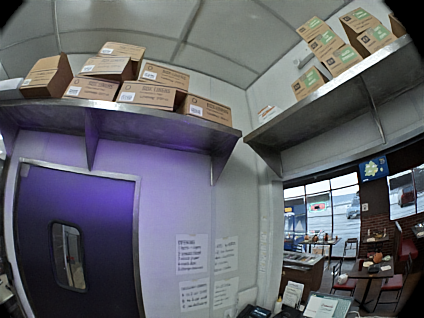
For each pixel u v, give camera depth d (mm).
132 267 696
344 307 305
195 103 750
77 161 700
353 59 282
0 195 308
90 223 665
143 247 752
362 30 165
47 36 424
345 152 570
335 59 365
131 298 617
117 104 558
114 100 643
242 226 1061
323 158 708
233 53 1060
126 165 836
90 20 532
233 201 1082
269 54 1009
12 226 333
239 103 1403
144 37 858
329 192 3526
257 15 659
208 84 1299
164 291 709
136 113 593
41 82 319
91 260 598
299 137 856
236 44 962
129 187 826
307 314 480
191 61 1166
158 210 852
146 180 868
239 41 928
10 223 328
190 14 698
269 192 1097
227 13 681
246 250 1022
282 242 989
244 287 926
